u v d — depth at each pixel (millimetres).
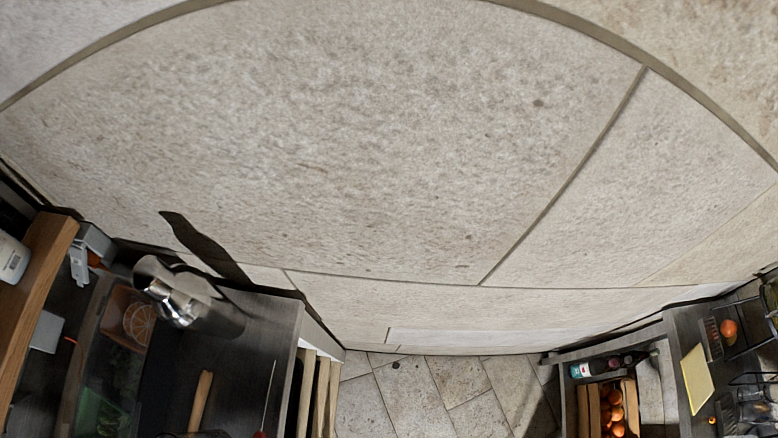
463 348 939
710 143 101
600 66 94
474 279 333
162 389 281
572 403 860
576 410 839
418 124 145
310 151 168
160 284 207
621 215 192
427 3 87
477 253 272
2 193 173
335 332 776
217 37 97
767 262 248
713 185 131
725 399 266
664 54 73
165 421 268
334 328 714
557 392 1056
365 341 890
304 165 180
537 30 89
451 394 1076
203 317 263
